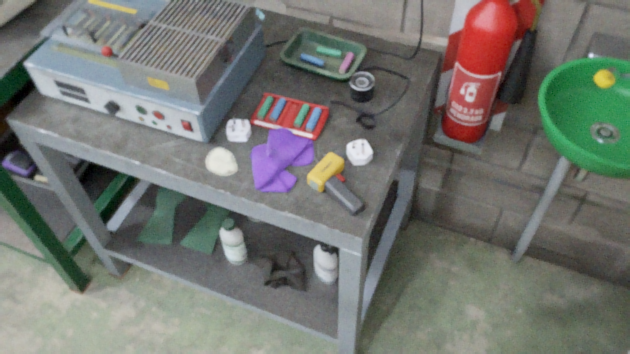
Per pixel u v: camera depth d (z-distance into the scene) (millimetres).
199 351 1818
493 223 1939
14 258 2045
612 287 1917
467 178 1816
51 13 1516
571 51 1337
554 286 1924
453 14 1379
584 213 1726
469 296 1909
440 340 1820
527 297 1902
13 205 1533
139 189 1970
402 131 1311
